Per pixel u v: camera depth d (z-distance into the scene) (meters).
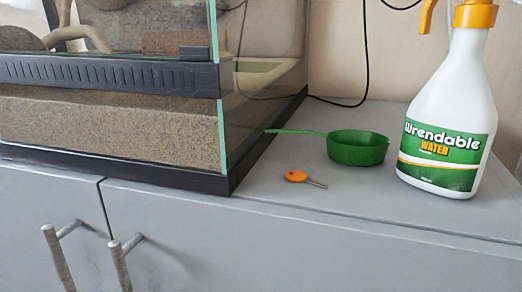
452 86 0.288
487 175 0.363
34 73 0.332
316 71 0.695
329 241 0.290
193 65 0.273
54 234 0.355
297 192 0.330
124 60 0.292
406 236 0.268
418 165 0.326
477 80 0.278
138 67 0.290
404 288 0.287
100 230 0.387
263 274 0.333
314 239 0.295
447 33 0.594
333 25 0.648
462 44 0.277
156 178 0.340
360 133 0.418
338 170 0.375
